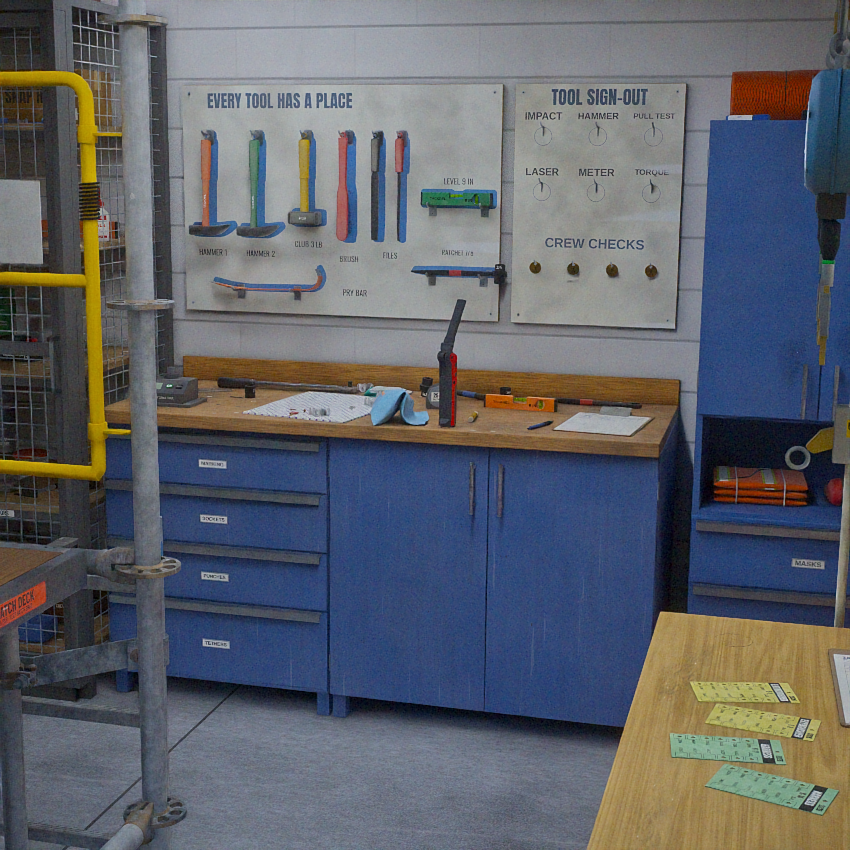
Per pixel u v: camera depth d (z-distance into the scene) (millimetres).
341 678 4118
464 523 3930
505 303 4396
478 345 4444
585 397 4363
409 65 4339
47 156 3968
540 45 4224
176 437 4088
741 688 2029
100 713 3010
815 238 3694
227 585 4161
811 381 3764
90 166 2457
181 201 4621
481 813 3565
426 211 4389
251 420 4000
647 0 4119
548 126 4241
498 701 4000
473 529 3926
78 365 4093
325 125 4424
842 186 1780
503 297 4395
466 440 3842
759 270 3747
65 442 4075
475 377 4445
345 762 3859
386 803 3615
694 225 4201
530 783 3740
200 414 4061
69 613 4223
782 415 3800
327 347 4579
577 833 3464
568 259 4299
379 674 4083
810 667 2120
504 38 4248
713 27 4084
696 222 4198
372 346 4538
